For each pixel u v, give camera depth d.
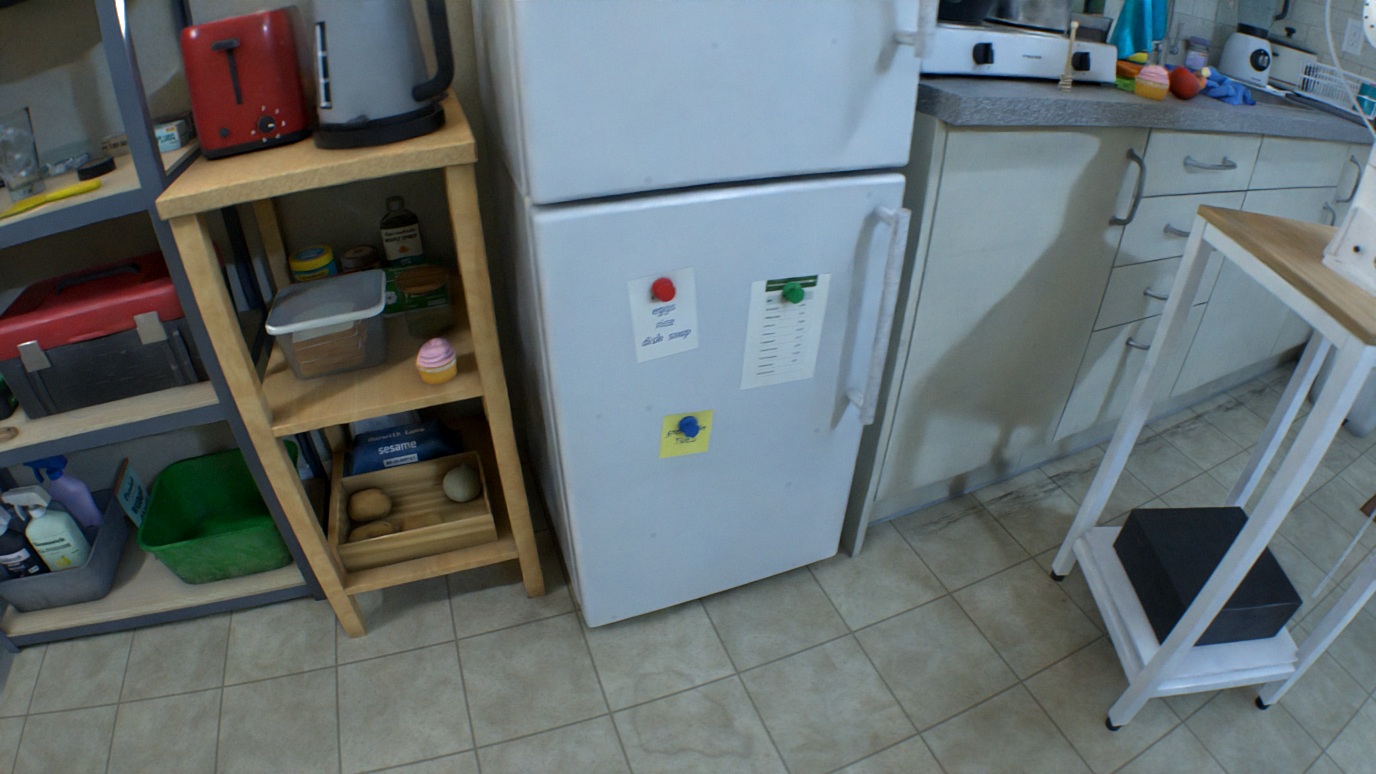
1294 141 1.192
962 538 1.375
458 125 0.857
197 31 0.710
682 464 1.013
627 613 1.166
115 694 1.001
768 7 0.690
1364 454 1.520
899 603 1.242
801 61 0.737
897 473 1.240
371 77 0.752
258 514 1.343
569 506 0.991
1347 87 0.651
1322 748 0.852
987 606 1.222
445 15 0.733
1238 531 1.011
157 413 0.927
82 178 0.802
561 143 0.700
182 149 0.893
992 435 1.292
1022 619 1.190
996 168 0.934
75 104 0.902
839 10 0.716
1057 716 1.010
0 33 0.780
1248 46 1.543
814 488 1.154
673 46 0.682
